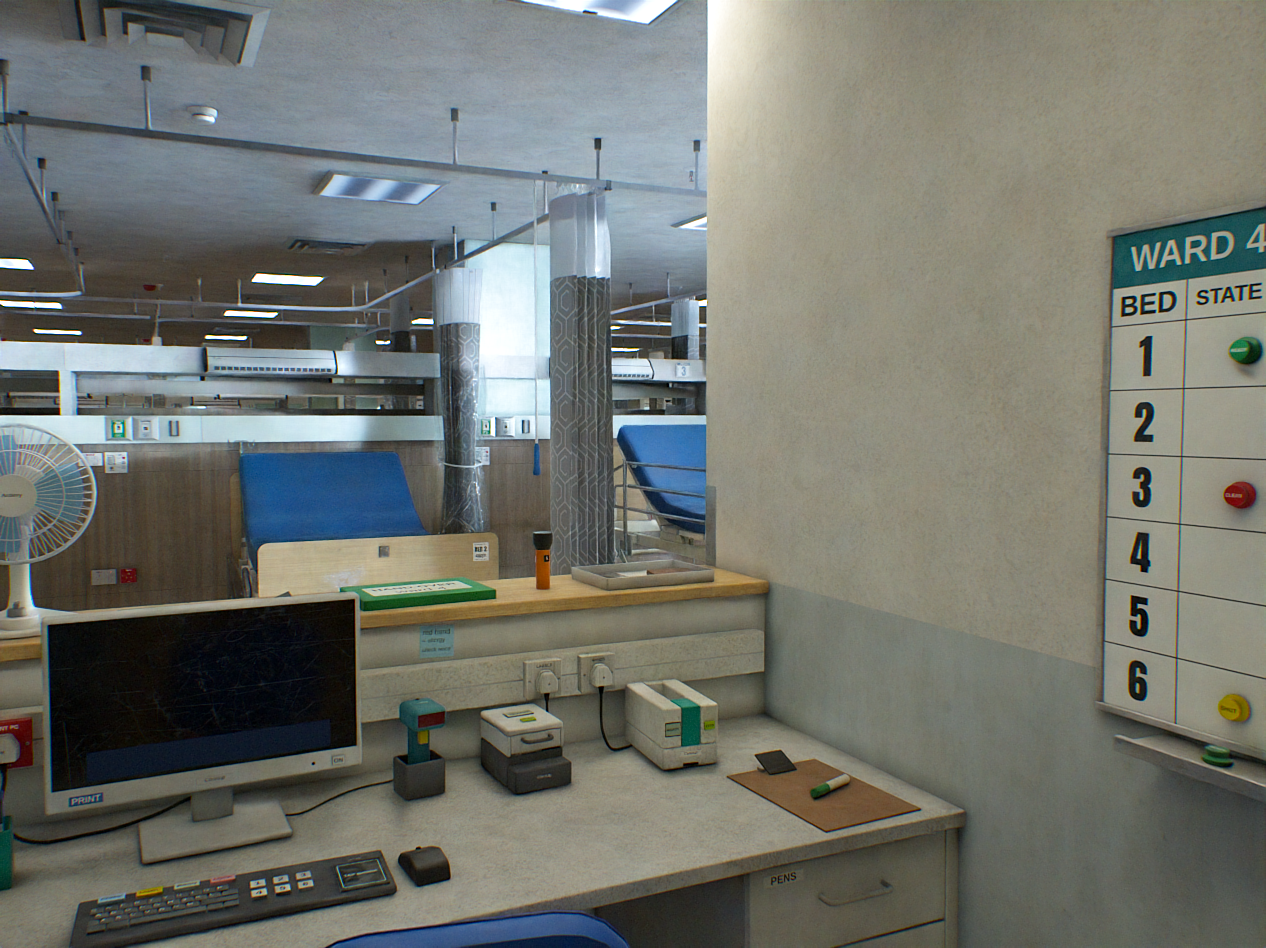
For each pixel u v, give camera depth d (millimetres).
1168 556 1548
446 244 7200
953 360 1962
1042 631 1785
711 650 2468
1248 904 1472
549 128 4316
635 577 2447
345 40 3323
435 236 6882
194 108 4031
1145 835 1616
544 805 1986
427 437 6761
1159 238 1549
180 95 3900
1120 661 1628
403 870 1708
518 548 7110
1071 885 1747
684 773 2161
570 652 2313
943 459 1992
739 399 2666
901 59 2077
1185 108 1525
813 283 2361
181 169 5054
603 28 3215
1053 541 1758
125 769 1779
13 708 1896
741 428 2661
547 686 2229
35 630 1936
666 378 7491
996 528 1874
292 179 5250
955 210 1949
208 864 1738
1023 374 1808
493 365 6928
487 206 5904
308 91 3839
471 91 3831
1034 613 1800
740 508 2675
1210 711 1496
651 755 2219
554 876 1682
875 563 2185
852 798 2011
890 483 2135
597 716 2398
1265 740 1425
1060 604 1748
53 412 6264
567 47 3378
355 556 4193
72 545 5958
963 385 1939
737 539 2693
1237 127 1456
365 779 2134
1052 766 1774
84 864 1745
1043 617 1782
